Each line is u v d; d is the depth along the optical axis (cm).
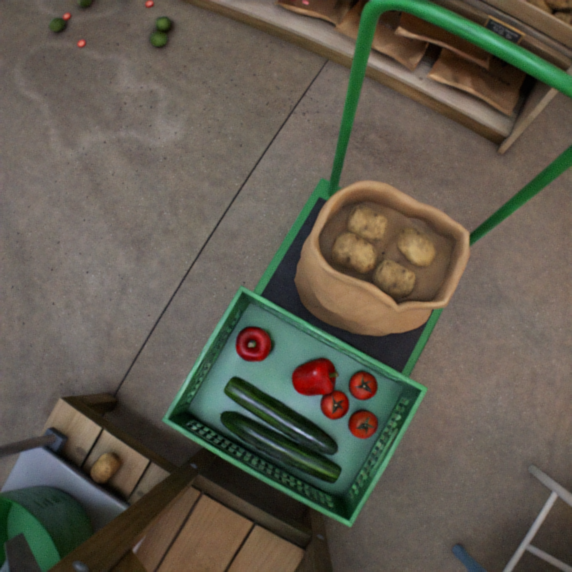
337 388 100.6
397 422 89.2
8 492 77.9
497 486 128.9
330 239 87.5
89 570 45.1
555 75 52.5
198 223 147.7
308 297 107.0
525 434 132.2
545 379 135.9
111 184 151.0
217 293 142.7
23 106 159.0
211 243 146.2
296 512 128.3
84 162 153.0
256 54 161.9
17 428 133.3
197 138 154.3
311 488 93.3
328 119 155.5
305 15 153.0
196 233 146.9
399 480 130.1
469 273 143.6
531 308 140.9
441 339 139.1
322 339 96.3
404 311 79.3
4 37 167.3
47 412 134.6
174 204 149.2
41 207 149.6
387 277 81.2
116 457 98.4
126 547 55.0
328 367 95.1
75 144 154.7
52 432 98.1
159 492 79.3
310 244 80.4
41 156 154.0
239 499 101.7
